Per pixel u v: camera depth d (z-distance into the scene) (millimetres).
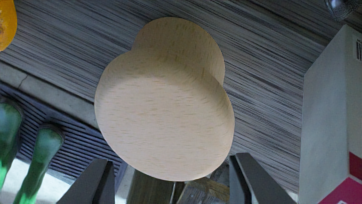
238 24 322
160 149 325
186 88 287
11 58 397
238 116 377
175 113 300
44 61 390
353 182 239
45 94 1819
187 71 286
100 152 1953
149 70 287
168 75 285
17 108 1853
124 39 355
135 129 319
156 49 292
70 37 366
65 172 2115
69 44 371
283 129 375
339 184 242
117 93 303
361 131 257
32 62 394
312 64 327
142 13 336
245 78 351
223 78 344
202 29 330
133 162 344
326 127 276
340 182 242
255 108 367
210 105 292
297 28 315
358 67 285
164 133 314
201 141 311
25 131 1992
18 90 1833
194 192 1472
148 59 288
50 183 2213
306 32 316
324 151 268
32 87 1812
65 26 361
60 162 2067
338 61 291
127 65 292
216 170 1718
